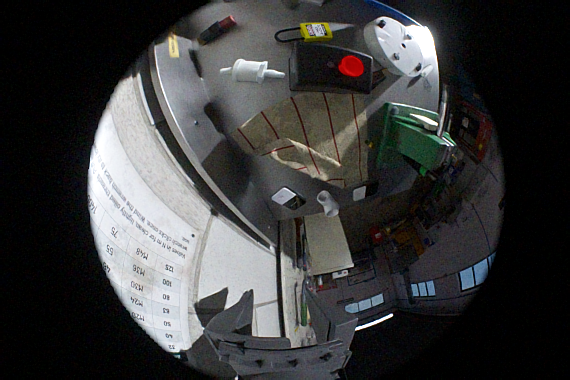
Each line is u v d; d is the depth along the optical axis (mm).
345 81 75
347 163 295
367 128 224
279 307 318
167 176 108
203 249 154
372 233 2909
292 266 515
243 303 71
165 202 100
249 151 247
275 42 91
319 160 278
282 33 76
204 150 149
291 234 671
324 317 58
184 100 90
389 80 131
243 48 89
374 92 161
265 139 235
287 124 215
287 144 246
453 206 1018
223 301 132
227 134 213
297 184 338
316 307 76
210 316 84
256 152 248
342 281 4896
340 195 389
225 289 155
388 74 113
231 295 160
